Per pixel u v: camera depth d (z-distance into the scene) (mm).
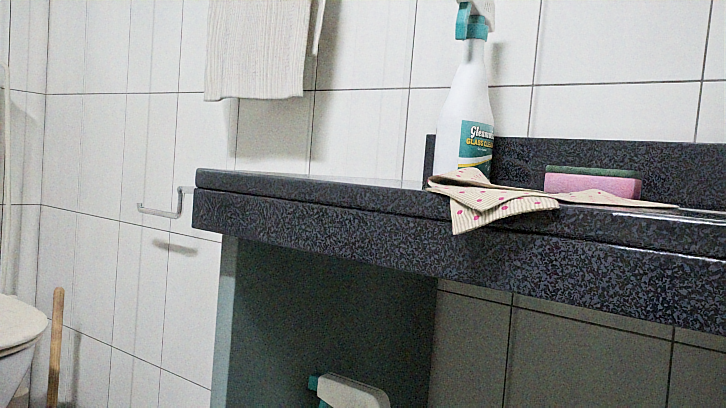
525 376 833
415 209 441
